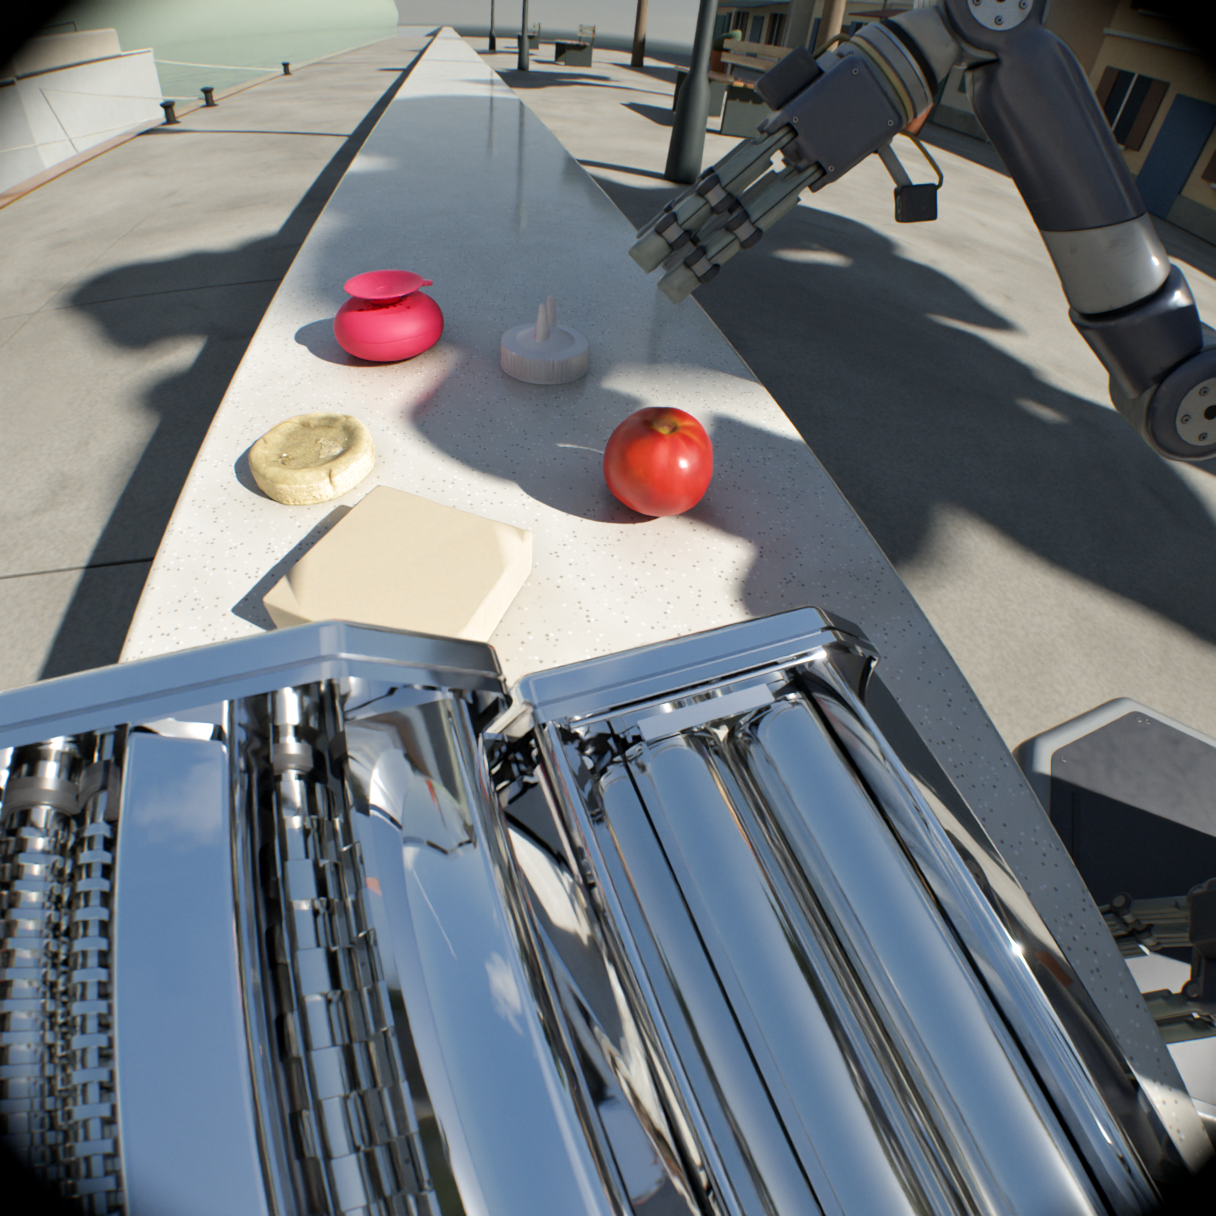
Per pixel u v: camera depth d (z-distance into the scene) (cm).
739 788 12.7
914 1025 9.7
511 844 8.6
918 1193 7.5
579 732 12.0
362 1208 5.6
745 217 33.7
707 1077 8.0
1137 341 33.4
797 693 13.9
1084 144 27.3
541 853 10.4
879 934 10.6
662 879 10.9
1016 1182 7.7
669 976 9.0
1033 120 27.5
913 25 26.0
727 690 12.7
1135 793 56.0
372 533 28.3
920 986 9.9
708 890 10.9
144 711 7.4
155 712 7.4
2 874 6.8
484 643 10.5
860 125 29.1
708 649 12.6
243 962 6.1
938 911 10.8
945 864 10.9
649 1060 7.9
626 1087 8.0
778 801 12.8
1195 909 25.0
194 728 7.8
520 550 28.5
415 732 9.2
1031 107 27.0
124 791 6.8
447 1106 6.0
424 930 7.4
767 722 13.5
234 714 8.1
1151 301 31.6
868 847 11.5
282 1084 5.6
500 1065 6.4
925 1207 7.4
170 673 7.8
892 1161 7.8
